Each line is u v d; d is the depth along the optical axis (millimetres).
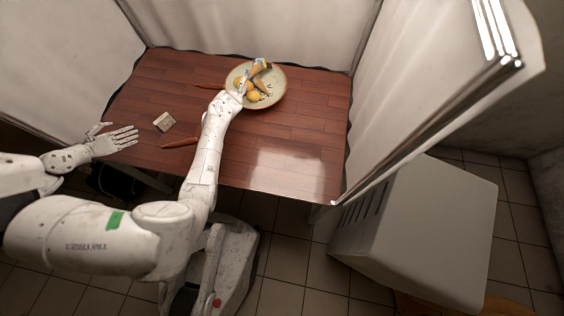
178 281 1104
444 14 384
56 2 822
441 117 288
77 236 290
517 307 1074
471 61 309
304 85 1155
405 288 943
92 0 960
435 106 381
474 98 251
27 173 307
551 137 1536
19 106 777
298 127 1045
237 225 1322
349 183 885
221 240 1165
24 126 772
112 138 831
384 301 1424
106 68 1071
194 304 1075
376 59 756
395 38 631
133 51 1216
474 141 1752
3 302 1448
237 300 1255
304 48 1110
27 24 764
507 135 1609
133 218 325
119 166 1171
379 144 612
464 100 254
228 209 1688
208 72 1202
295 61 1214
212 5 1006
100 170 1446
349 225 1236
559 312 1388
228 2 986
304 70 1200
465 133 1685
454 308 763
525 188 1729
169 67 1222
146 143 1019
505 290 1441
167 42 1272
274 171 952
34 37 788
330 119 1062
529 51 224
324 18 961
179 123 1063
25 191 312
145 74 1202
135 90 1155
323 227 1623
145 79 1187
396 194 842
